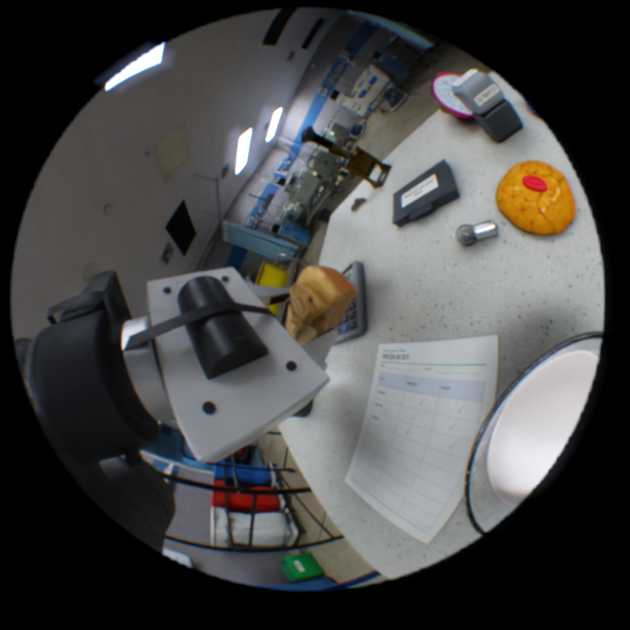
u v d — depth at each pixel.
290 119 4.154
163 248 2.135
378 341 0.222
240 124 2.246
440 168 0.155
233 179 3.764
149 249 1.767
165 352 0.070
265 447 2.426
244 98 1.661
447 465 0.072
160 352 0.069
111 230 0.954
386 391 0.175
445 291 0.148
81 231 0.583
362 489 0.123
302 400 0.079
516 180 0.060
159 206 1.595
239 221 4.382
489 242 0.105
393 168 0.298
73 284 0.629
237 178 4.004
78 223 0.521
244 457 2.876
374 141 2.335
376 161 0.311
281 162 5.223
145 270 1.828
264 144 4.386
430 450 0.094
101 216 0.755
